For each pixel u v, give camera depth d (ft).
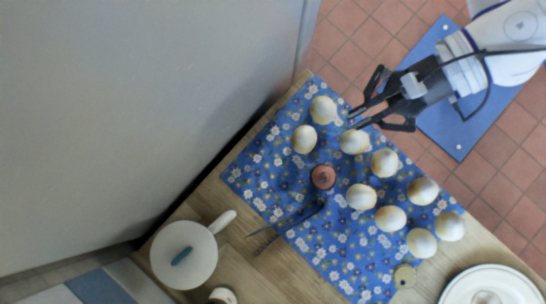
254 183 3.477
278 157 3.501
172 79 1.654
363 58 6.676
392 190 3.471
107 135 1.549
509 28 2.041
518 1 2.074
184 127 2.254
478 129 6.513
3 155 1.119
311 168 3.491
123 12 1.084
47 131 1.206
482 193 6.446
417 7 6.771
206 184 3.477
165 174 2.666
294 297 3.380
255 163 3.495
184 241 2.655
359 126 2.477
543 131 6.554
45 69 1.002
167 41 1.391
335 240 3.427
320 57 6.676
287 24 2.409
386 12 6.760
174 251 2.648
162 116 1.865
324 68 6.656
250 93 2.930
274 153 3.504
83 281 2.405
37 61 0.960
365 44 6.701
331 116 3.267
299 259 3.413
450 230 3.137
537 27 1.997
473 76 2.135
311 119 3.535
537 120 6.573
